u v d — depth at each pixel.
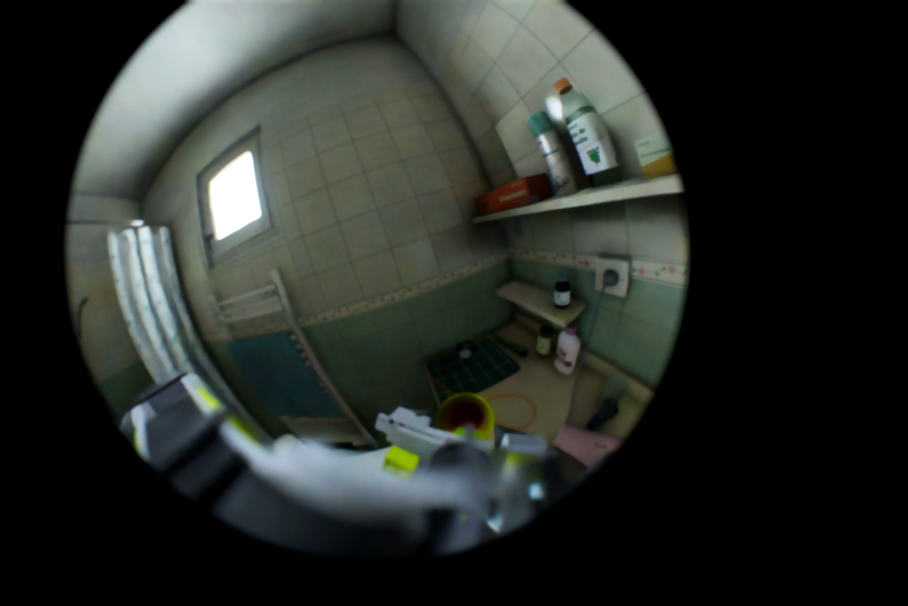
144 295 0.320
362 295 0.567
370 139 0.525
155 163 0.476
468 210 0.537
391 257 0.555
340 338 0.583
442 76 0.436
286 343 0.489
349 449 0.660
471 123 0.461
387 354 0.584
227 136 0.537
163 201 0.571
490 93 0.305
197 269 0.584
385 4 0.270
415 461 0.074
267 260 0.567
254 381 0.517
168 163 0.550
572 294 0.268
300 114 0.527
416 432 0.098
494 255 0.545
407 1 0.221
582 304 0.224
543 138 0.192
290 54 0.455
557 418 0.129
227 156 0.574
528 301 0.376
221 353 0.620
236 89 0.496
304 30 0.340
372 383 0.598
